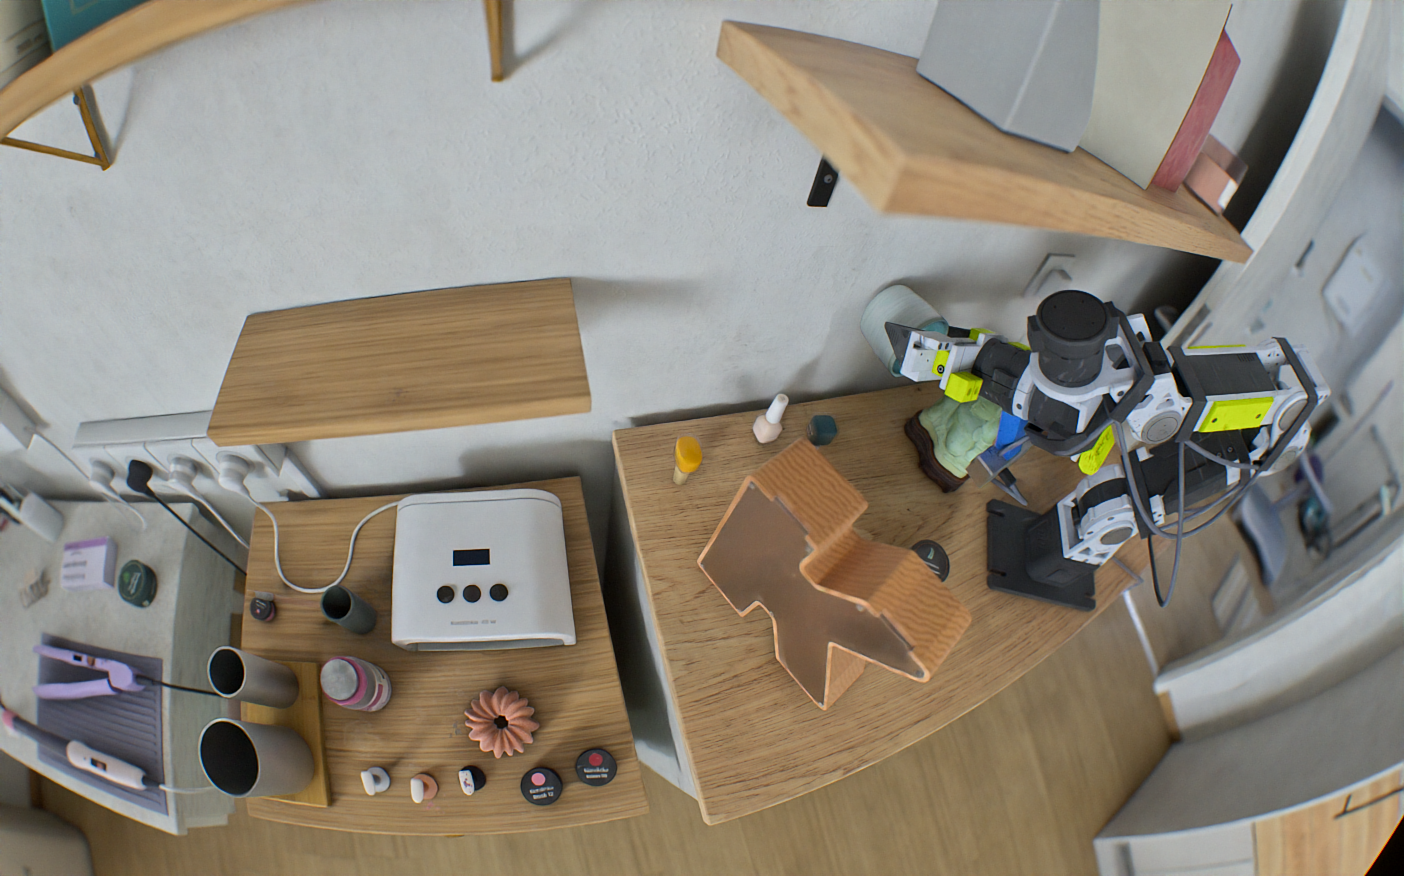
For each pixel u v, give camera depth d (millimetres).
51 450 383
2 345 245
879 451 602
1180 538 238
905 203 174
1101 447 308
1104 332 256
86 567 376
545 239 391
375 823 327
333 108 263
